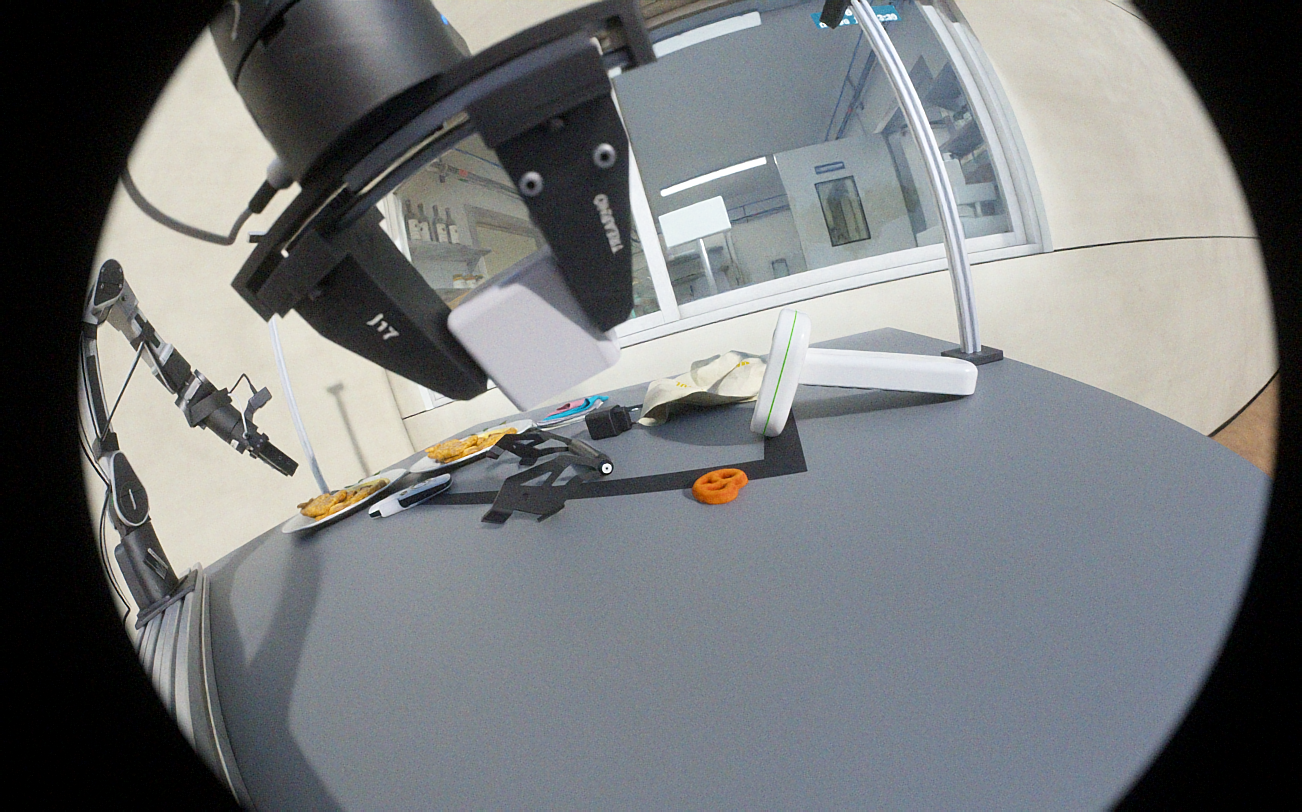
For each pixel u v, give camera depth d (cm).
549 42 5.6
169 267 33.8
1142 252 46.7
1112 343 59.6
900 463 20.3
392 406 135.7
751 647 11.3
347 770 5.2
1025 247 66.3
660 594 15.7
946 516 14.1
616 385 105.1
